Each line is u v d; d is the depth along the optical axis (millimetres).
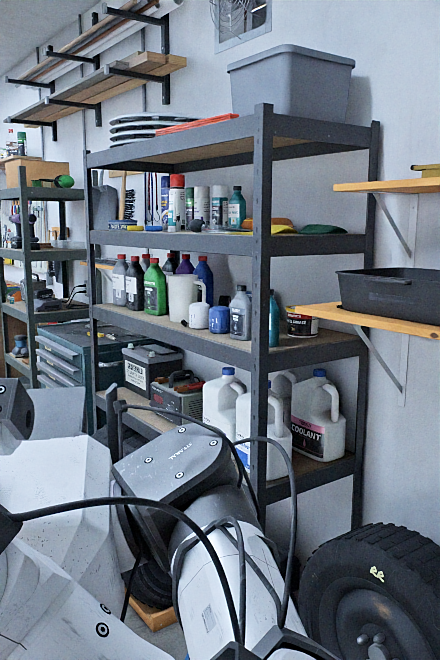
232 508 515
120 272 2473
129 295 2392
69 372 2756
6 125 4907
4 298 3771
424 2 1586
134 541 549
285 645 370
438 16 1557
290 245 1598
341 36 1837
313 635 1723
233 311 1790
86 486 540
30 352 3324
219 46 2358
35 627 289
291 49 1571
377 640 1515
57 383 3028
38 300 3481
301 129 1557
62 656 287
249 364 1634
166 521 522
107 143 3324
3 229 5258
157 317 2220
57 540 486
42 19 3499
